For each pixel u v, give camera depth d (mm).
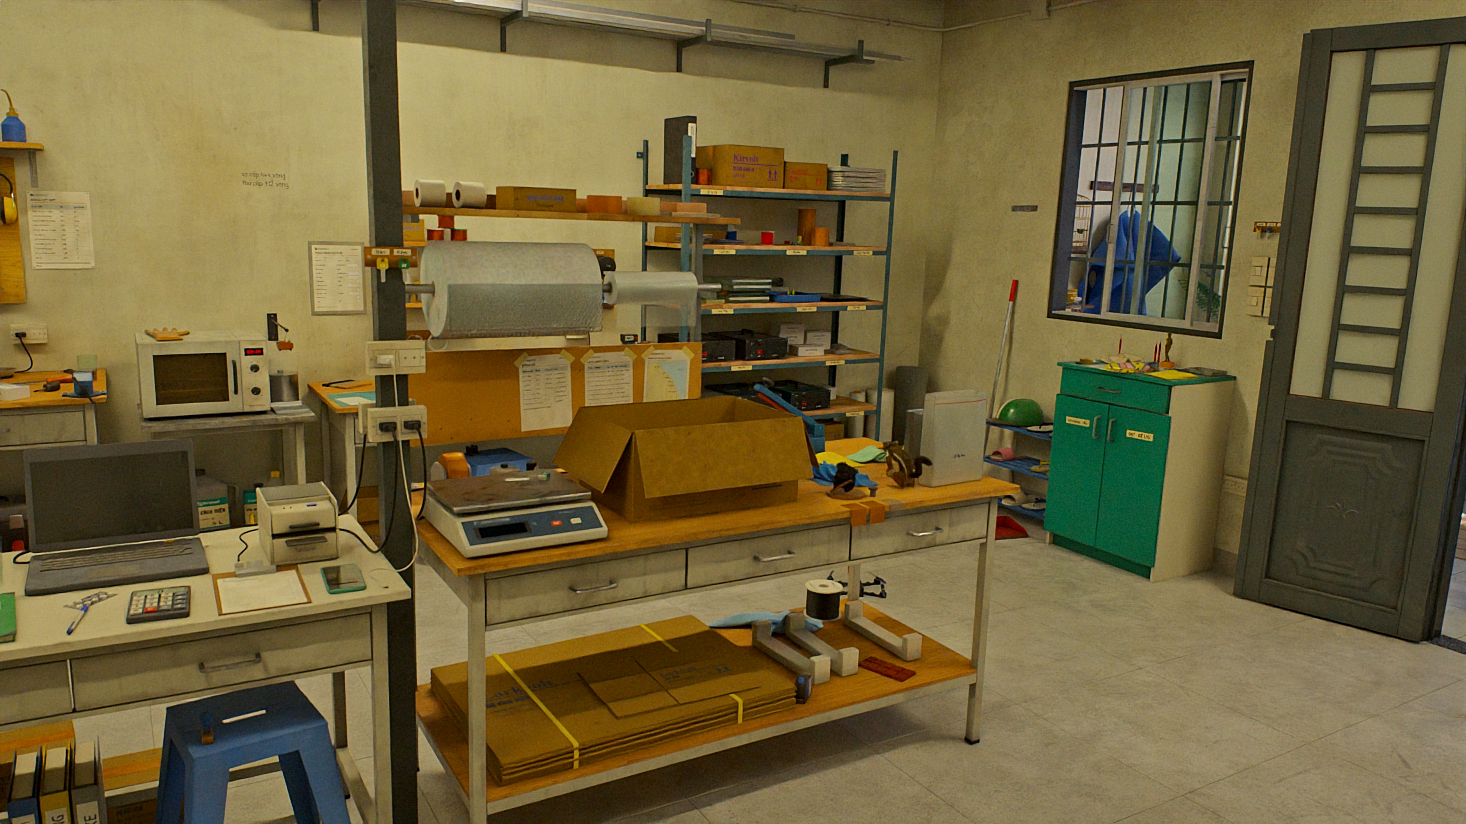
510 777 2316
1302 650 3809
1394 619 3924
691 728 2560
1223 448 4572
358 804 2407
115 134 4013
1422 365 3794
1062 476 4849
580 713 2541
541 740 2408
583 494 2339
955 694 3369
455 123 4653
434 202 2504
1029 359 5529
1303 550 4144
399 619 2393
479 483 2396
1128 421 4514
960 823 2650
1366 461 3952
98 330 4102
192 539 2337
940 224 6046
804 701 2746
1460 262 3652
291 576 2162
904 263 6097
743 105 5369
